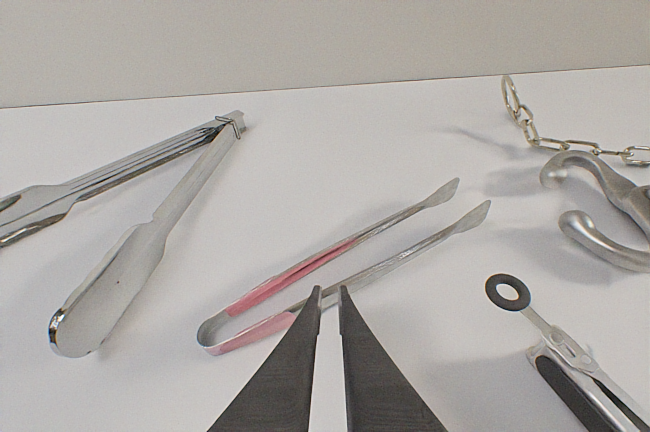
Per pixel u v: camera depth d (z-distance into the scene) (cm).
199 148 36.2
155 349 19.2
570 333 18.7
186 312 21.0
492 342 18.5
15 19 39.1
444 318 19.7
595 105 38.9
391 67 45.8
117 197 30.3
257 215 27.5
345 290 16.2
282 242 25.1
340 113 40.8
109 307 19.7
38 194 26.5
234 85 46.7
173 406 16.9
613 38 44.1
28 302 22.2
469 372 17.4
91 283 18.3
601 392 14.0
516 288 18.1
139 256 22.0
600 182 27.0
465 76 47.3
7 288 23.1
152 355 19.0
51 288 22.9
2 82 44.8
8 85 45.2
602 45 44.8
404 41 43.1
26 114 45.5
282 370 8.9
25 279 23.7
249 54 43.5
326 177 31.0
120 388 17.7
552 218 25.5
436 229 25.2
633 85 42.4
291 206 28.1
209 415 16.5
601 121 36.0
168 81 45.8
